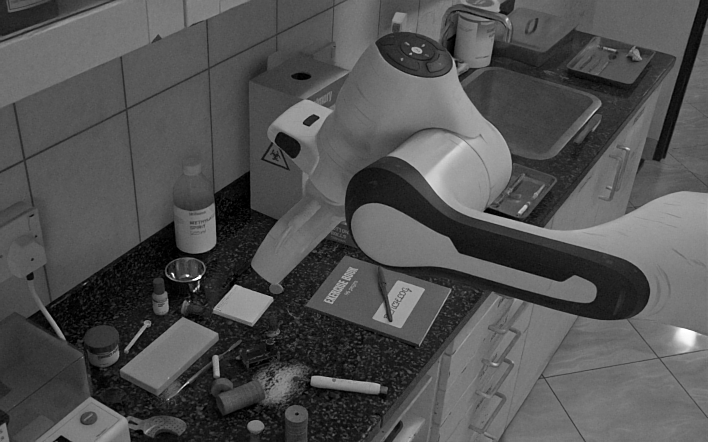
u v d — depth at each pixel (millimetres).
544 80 2288
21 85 757
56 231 1300
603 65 2387
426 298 1486
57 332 1266
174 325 1380
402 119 754
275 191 1638
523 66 2361
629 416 2486
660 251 637
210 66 1484
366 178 705
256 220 1668
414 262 705
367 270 1544
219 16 1458
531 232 662
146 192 1453
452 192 703
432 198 684
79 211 1328
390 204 685
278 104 1531
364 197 699
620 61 2418
